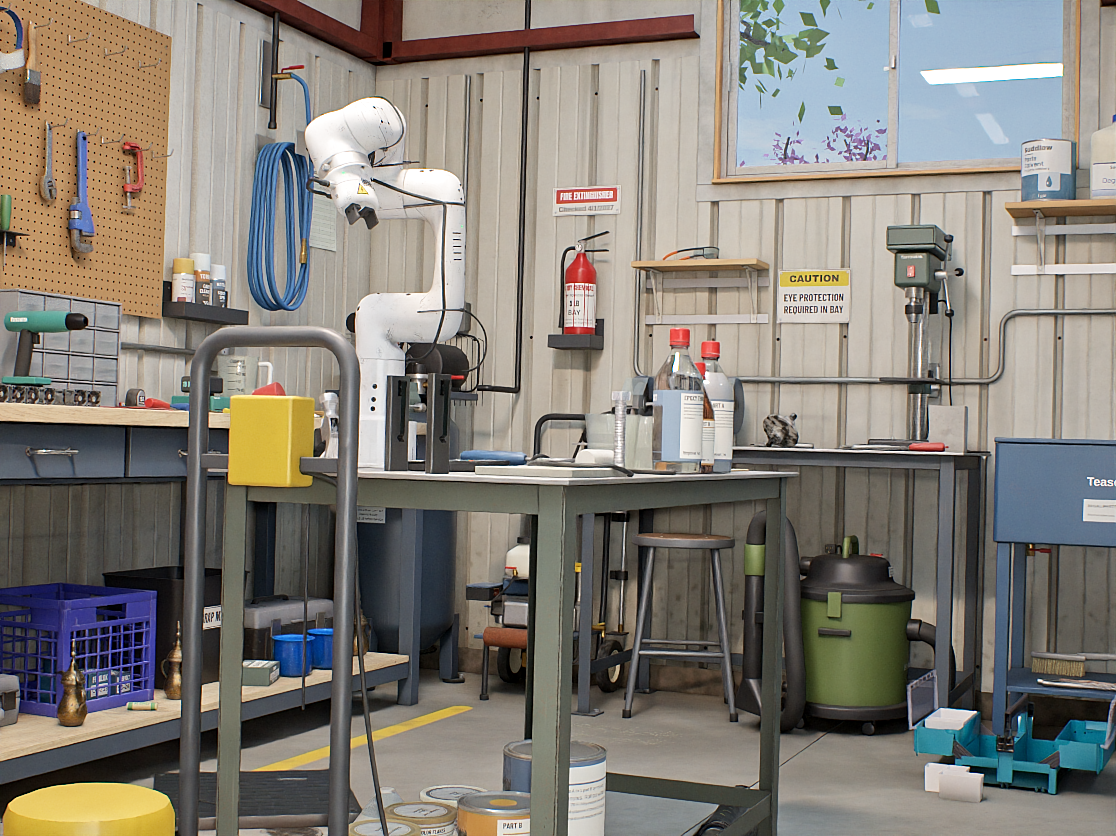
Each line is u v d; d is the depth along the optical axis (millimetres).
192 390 2075
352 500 1979
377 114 2197
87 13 4242
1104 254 4701
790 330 5095
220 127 4868
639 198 5300
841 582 4541
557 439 5424
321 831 3247
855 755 4210
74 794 1725
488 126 5564
